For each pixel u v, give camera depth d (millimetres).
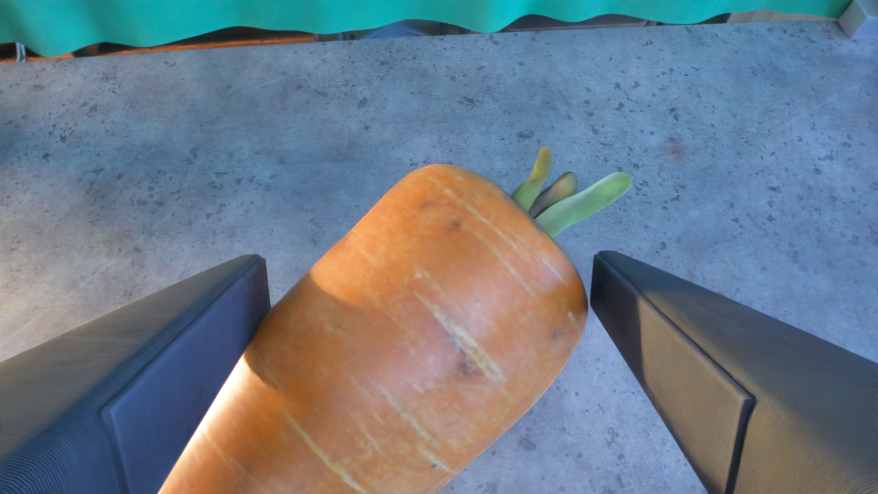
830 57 673
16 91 590
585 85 629
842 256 539
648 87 633
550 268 112
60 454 57
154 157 557
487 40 657
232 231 521
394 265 109
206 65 619
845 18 692
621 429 451
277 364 109
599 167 576
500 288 106
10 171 542
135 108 585
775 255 536
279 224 527
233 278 110
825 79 654
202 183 545
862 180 584
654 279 108
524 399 116
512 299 107
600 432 450
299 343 109
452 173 119
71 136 565
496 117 601
